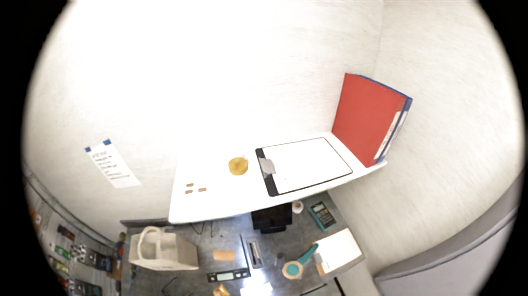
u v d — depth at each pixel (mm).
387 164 565
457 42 120
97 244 641
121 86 275
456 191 227
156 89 338
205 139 512
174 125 434
